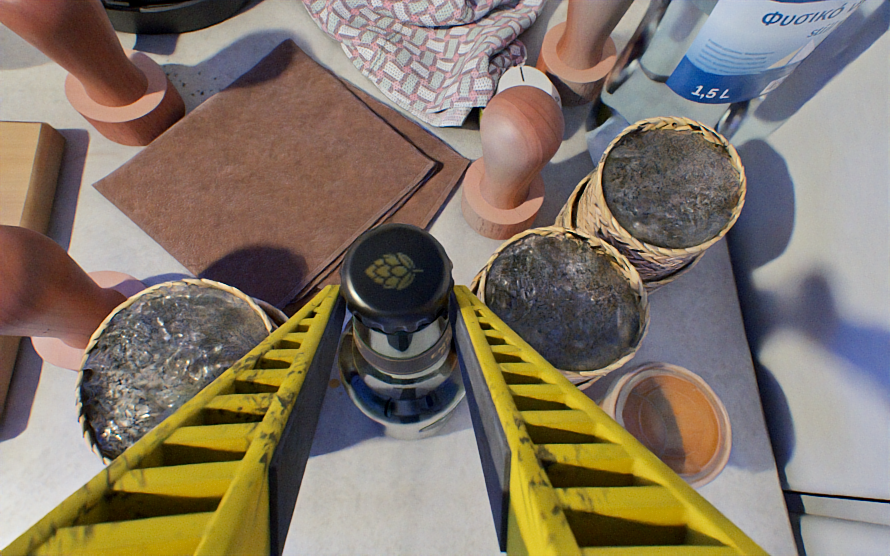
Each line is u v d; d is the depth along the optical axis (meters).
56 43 0.311
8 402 0.329
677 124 0.320
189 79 0.413
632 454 0.074
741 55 0.277
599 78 0.411
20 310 0.245
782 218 0.363
